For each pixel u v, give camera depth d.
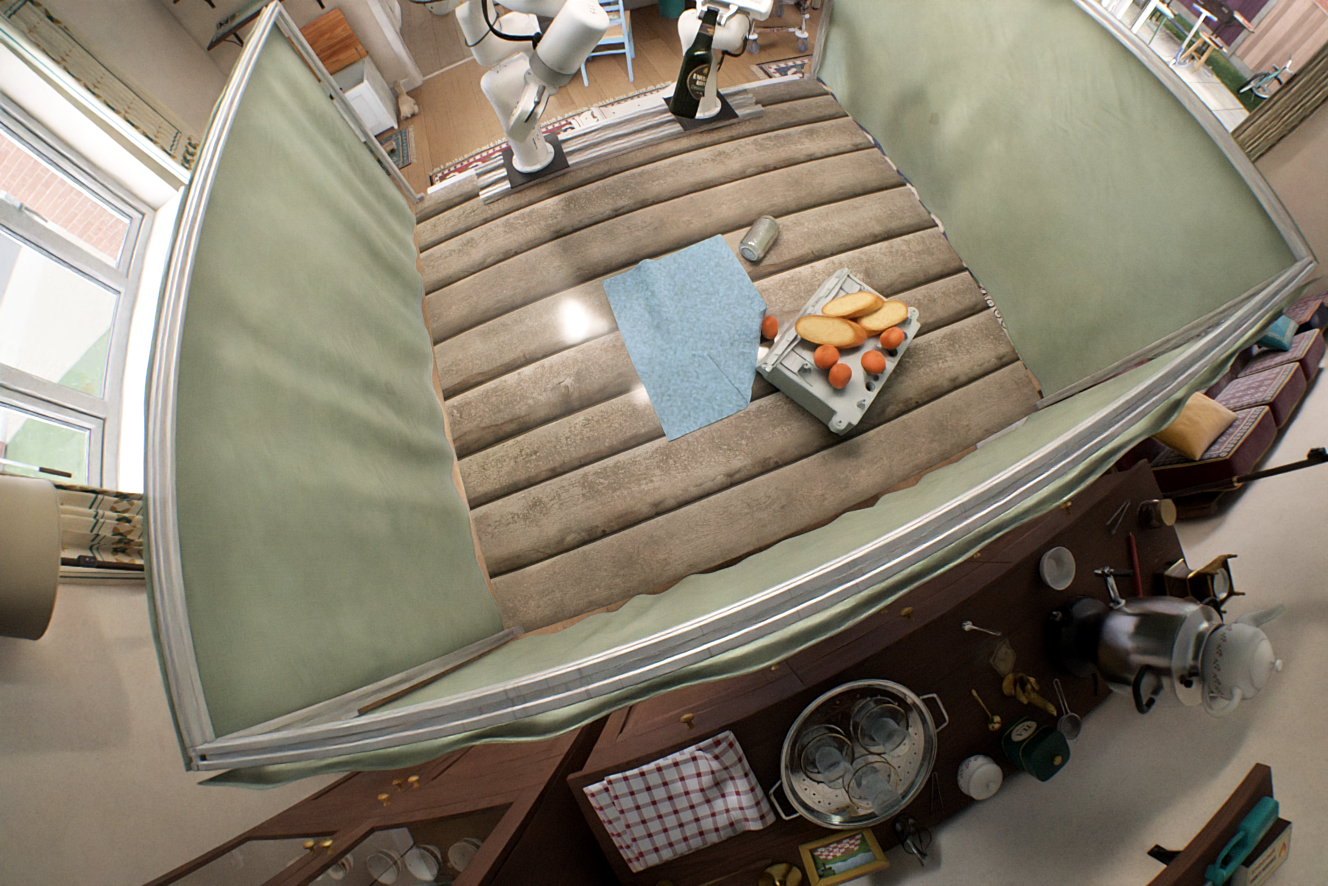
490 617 0.837
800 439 0.961
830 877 0.589
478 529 0.938
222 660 0.276
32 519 0.419
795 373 0.900
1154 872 0.300
